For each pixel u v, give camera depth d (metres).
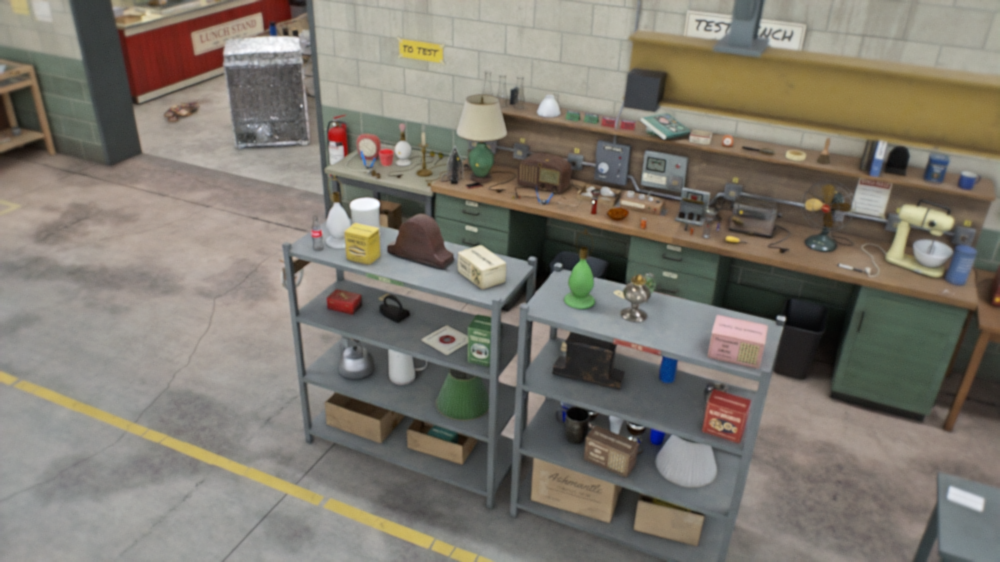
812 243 4.793
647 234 4.934
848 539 4.040
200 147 8.336
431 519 4.075
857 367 4.783
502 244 5.449
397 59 5.992
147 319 5.563
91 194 7.279
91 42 7.341
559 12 5.324
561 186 5.328
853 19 4.629
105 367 5.082
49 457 4.379
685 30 5.020
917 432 4.764
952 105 1.692
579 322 3.444
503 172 5.669
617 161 5.343
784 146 5.077
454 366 3.805
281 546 3.900
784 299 5.509
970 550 3.122
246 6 10.623
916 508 4.236
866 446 4.645
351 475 4.326
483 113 5.207
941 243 4.595
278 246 6.530
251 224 6.855
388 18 5.870
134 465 4.345
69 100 7.681
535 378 3.724
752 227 4.898
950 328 4.452
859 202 4.857
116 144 7.855
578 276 3.487
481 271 3.614
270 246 6.526
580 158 5.456
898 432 4.759
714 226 5.019
